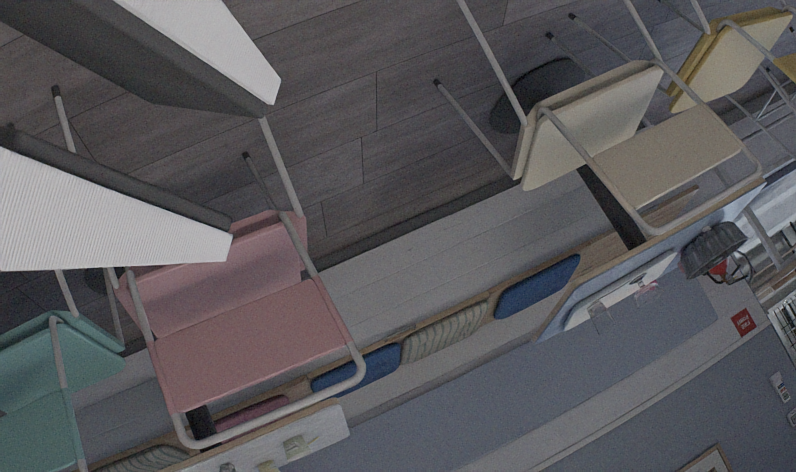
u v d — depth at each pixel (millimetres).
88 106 1467
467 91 2209
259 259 1454
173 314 1488
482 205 2875
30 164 50
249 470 1995
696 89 1792
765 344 3117
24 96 1332
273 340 1190
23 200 50
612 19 2215
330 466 2823
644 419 2973
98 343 1464
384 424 2900
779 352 3096
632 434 2944
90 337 1429
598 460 2896
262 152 1974
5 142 51
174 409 1102
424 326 2644
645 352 3053
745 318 3171
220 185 2016
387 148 2292
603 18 2184
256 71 76
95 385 2522
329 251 2793
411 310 2678
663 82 2888
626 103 1645
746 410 2973
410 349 2699
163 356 1168
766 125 3687
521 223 2841
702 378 3051
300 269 1640
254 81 76
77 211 56
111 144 1620
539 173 1775
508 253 2783
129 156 1695
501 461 2897
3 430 1143
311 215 2452
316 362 2585
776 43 3146
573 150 1748
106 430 2445
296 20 1568
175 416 1094
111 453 2406
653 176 1358
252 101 77
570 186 2918
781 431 2915
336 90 1884
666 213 3003
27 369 1375
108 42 63
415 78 2010
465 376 2991
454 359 3059
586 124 1641
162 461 2515
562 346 3055
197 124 1724
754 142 3631
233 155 1918
